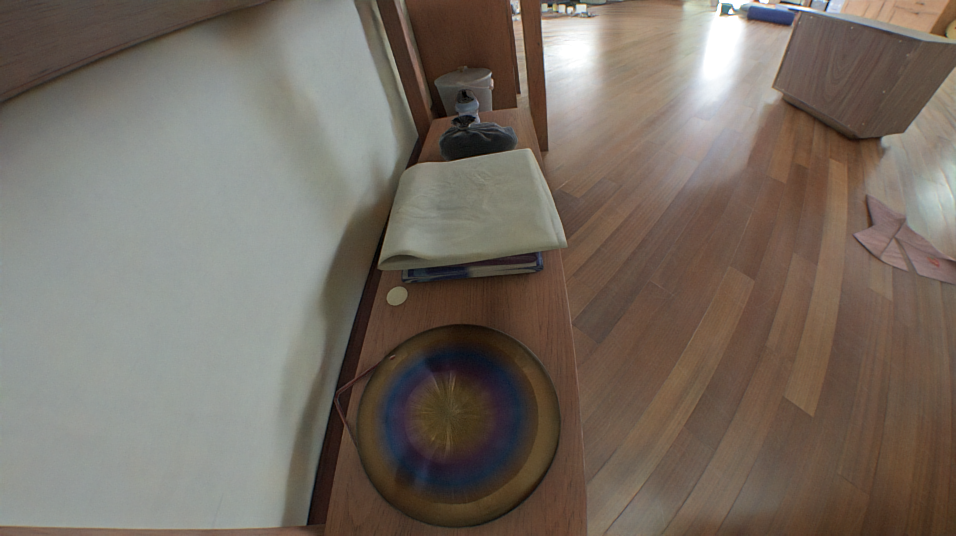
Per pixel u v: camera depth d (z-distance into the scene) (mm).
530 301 484
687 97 1204
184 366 246
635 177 871
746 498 334
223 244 313
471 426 351
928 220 516
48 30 68
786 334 477
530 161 619
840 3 2858
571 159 982
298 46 430
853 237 561
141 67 192
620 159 942
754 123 992
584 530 271
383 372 424
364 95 685
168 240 240
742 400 432
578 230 774
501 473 311
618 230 749
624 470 420
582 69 1592
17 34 56
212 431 263
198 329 270
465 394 379
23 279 117
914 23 1930
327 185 543
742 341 498
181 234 256
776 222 657
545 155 1021
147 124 208
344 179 604
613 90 1329
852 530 246
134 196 202
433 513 294
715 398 450
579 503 292
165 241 237
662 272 645
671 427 443
